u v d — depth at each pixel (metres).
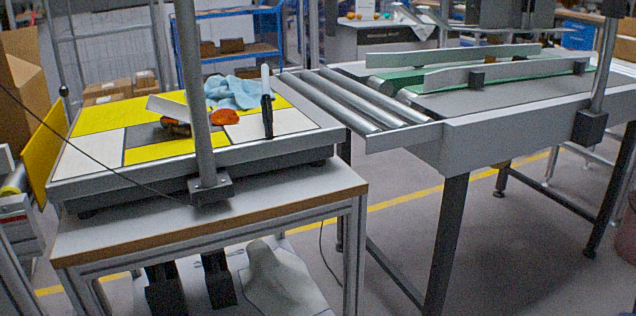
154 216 0.700
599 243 1.569
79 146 0.756
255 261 1.309
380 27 2.693
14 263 0.461
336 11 2.780
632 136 1.315
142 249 0.646
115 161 0.686
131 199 0.703
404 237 1.811
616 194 1.439
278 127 0.816
